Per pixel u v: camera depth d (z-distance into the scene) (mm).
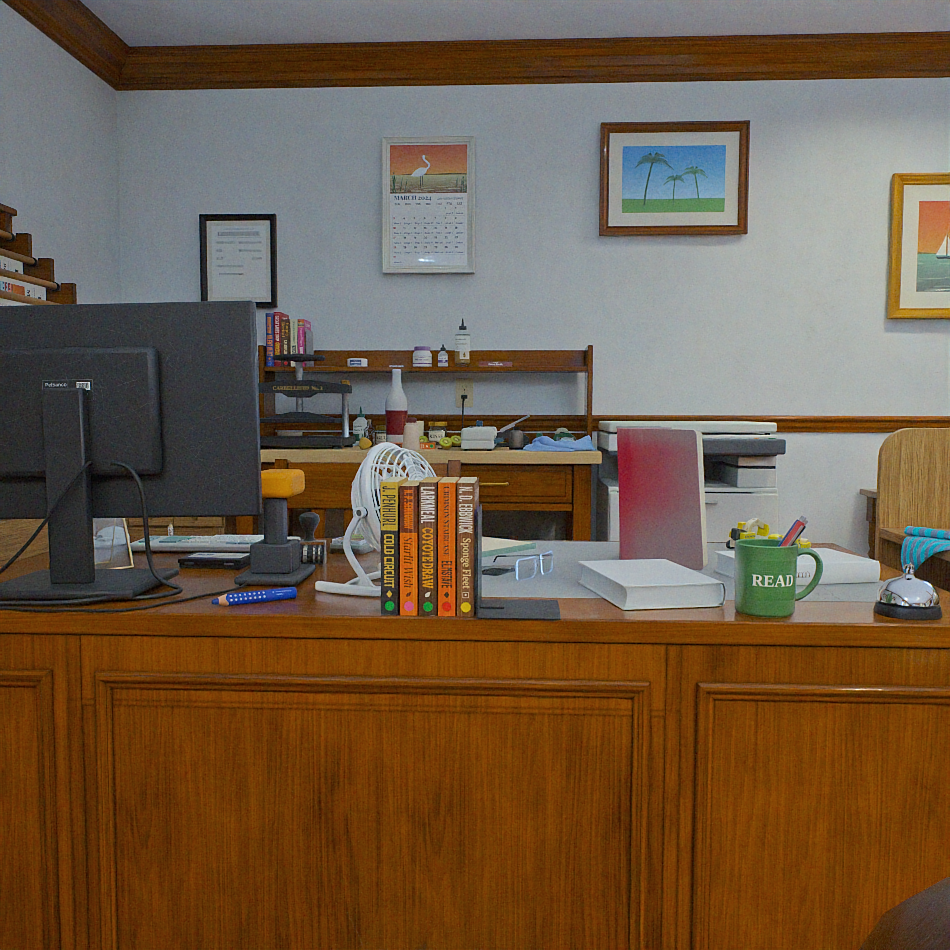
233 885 1272
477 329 3681
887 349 3601
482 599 1340
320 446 3487
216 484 1397
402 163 3628
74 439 1352
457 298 3677
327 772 1254
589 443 3241
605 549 1838
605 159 3575
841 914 1230
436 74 3599
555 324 3663
